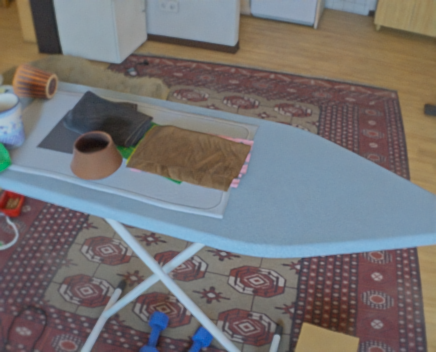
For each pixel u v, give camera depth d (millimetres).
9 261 1736
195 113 1031
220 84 2867
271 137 977
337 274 1798
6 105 895
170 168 864
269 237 764
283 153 937
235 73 2988
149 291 1688
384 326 1622
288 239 763
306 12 3585
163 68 2995
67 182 836
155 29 3266
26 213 1942
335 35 3597
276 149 946
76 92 1079
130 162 877
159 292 1688
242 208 812
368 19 3946
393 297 1722
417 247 1925
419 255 1898
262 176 880
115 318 1589
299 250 755
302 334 1456
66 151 900
